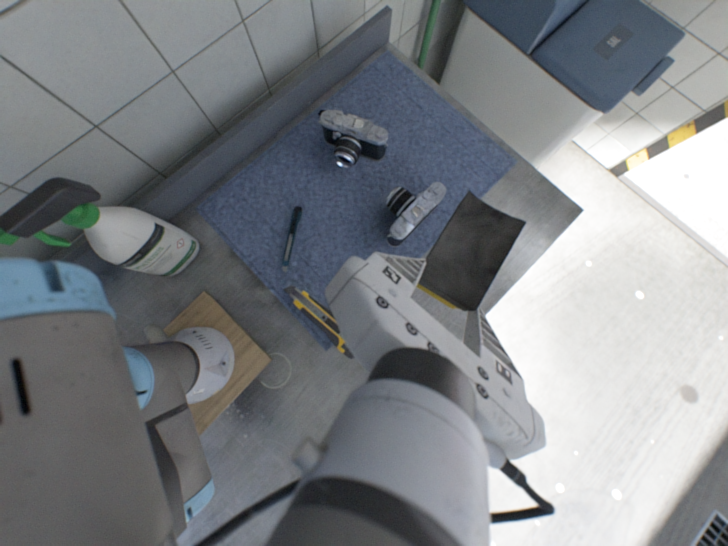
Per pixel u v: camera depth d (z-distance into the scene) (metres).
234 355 0.533
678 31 0.784
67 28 0.363
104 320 0.115
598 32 0.781
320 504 0.078
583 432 1.358
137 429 0.109
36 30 0.347
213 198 0.598
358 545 0.066
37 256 0.552
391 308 0.158
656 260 1.522
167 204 0.558
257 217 0.591
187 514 0.328
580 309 1.468
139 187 0.598
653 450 1.349
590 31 0.781
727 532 1.356
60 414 0.089
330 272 0.571
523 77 0.845
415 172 0.615
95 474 0.090
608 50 0.770
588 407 1.380
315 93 0.630
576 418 1.370
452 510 0.078
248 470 0.507
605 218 1.563
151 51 0.442
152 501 0.102
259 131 0.591
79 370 0.098
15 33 0.337
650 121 1.328
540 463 1.331
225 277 0.571
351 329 0.159
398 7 0.765
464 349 0.172
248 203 0.597
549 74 0.789
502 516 0.146
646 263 1.518
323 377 0.538
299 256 0.576
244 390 0.532
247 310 0.559
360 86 0.654
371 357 0.156
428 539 0.070
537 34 0.743
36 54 0.361
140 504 0.097
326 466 0.089
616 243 1.537
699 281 1.504
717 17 0.998
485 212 0.278
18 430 0.082
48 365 0.092
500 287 0.575
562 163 1.622
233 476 0.505
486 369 0.170
